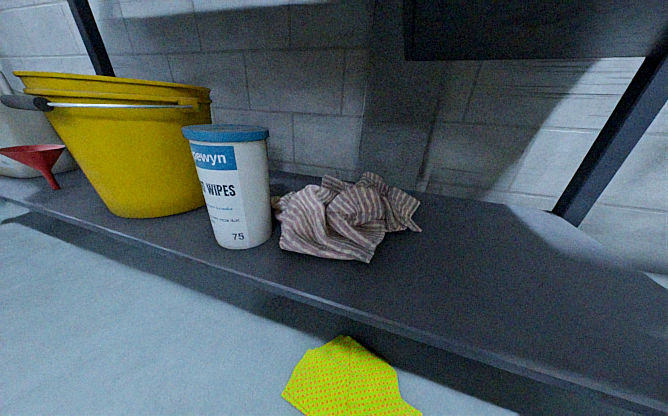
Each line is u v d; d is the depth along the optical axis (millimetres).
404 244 388
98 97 307
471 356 225
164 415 305
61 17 985
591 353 220
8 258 575
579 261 364
